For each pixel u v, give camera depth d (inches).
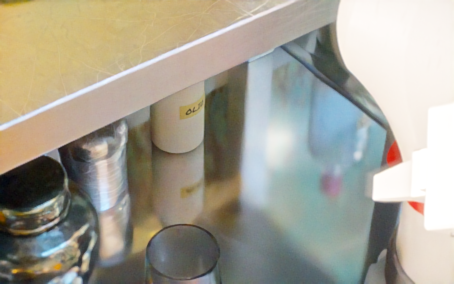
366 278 33.72
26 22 28.32
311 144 42.73
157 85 27.74
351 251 38.29
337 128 43.51
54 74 26.58
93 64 26.91
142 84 27.34
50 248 32.43
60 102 25.82
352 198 40.39
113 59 27.08
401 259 30.46
